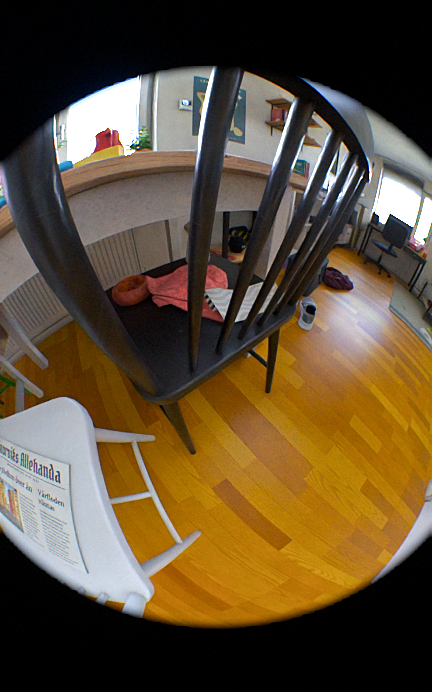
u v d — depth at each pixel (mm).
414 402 598
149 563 113
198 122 457
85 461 162
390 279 1824
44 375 709
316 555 232
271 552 286
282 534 337
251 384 741
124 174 111
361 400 663
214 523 386
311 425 614
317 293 1219
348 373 765
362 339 923
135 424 613
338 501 386
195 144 619
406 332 1008
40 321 747
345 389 709
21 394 443
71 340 883
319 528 324
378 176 1116
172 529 266
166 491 458
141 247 1042
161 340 300
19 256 105
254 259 128
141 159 100
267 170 186
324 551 236
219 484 485
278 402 686
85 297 64
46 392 645
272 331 336
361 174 83
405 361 803
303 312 997
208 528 371
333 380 744
